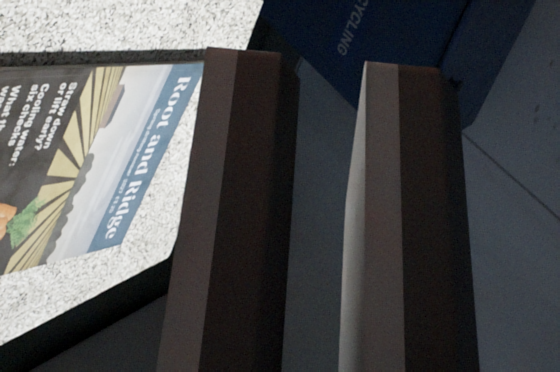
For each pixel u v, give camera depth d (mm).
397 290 83
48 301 1143
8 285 1063
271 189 90
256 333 80
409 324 81
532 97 2453
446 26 2097
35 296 1116
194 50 1082
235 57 100
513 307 2610
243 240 86
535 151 2479
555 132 2438
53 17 880
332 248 2911
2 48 853
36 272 1090
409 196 90
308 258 2971
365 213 88
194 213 87
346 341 99
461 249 88
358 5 2213
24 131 929
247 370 78
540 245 2527
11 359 2804
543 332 2576
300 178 2923
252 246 85
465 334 82
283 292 85
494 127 2529
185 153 1192
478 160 2576
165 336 79
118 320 3171
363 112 99
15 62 876
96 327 3084
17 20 848
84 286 1187
